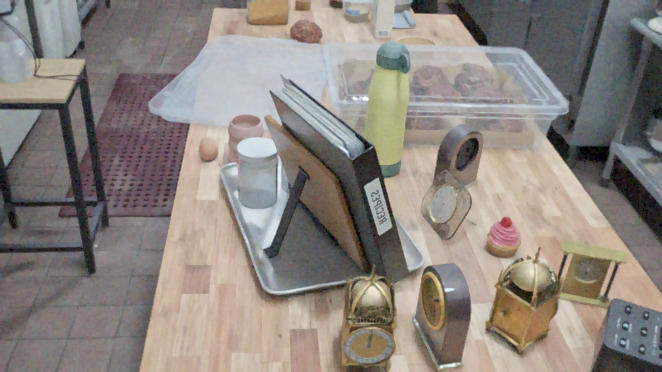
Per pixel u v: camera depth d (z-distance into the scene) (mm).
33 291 2425
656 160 2989
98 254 2622
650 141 3042
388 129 1422
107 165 3157
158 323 1073
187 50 4464
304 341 1058
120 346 2227
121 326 2303
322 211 1228
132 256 2625
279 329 1077
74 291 2438
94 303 2392
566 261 1271
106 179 3063
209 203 1366
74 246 2447
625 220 3038
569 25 3162
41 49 3524
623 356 976
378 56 1366
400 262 1124
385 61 1355
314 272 1195
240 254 1233
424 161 1563
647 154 3068
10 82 2207
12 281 2463
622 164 3480
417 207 1398
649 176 2881
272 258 1222
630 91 3008
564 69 3212
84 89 2439
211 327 1072
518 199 1446
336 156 999
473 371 1025
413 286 1185
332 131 1022
